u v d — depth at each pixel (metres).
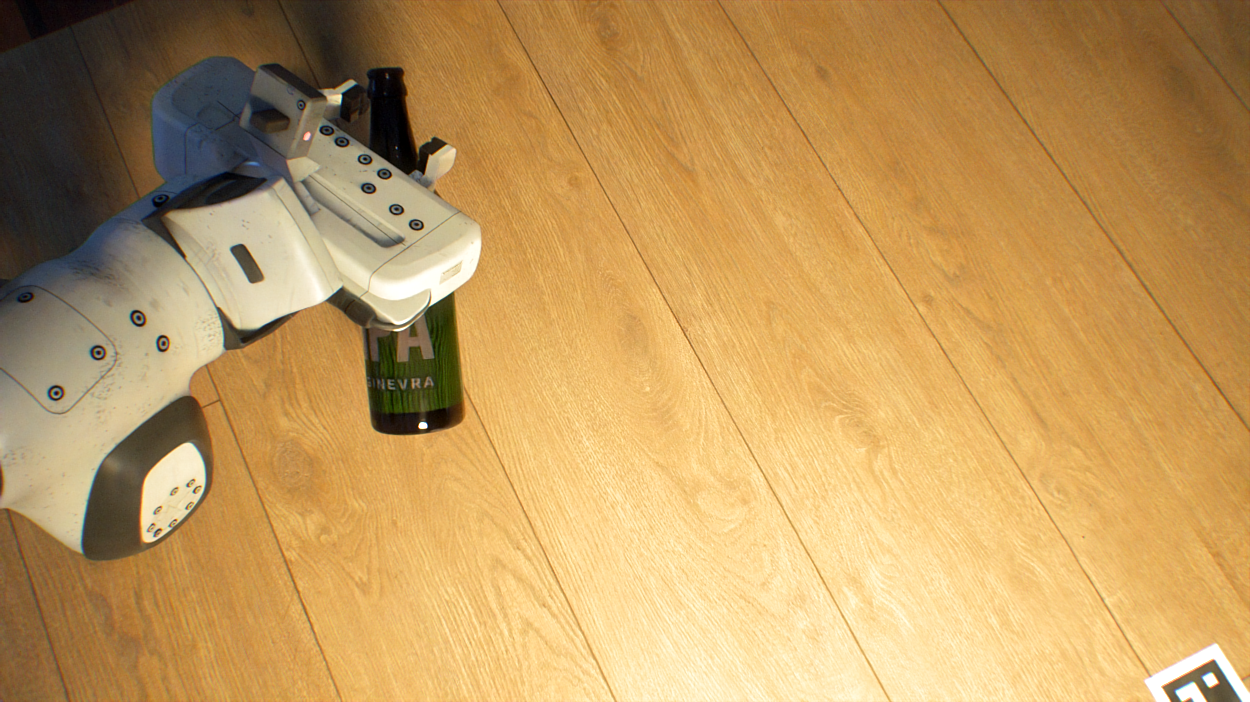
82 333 0.575
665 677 0.815
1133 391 0.884
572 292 0.918
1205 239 0.927
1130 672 0.813
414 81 0.987
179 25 1.010
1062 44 0.992
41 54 1.001
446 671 0.819
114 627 0.832
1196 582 0.833
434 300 0.703
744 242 0.931
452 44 1.000
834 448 0.871
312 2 1.017
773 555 0.844
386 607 0.834
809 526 0.851
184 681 0.818
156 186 0.955
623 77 0.986
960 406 0.881
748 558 0.843
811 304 0.912
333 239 0.674
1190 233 0.929
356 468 0.870
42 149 0.969
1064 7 1.005
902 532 0.849
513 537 0.851
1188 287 0.913
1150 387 0.885
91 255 0.605
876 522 0.851
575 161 0.959
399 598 0.837
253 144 0.664
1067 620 0.825
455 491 0.863
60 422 0.568
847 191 0.946
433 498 0.862
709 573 0.840
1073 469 0.863
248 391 0.893
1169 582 0.834
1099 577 0.836
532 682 0.815
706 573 0.840
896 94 0.977
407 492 0.864
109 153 0.967
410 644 0.825
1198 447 0.868
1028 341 0.899
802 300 0.913
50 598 0.840
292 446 0.877
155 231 0.614
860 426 0.877
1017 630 0.823
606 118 0.972
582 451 0.873
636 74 0.987
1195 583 0.833
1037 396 0.883
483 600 0.835
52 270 0.591
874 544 0.846
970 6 1.007
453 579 0.841
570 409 0.884
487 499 0.861
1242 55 0.986
